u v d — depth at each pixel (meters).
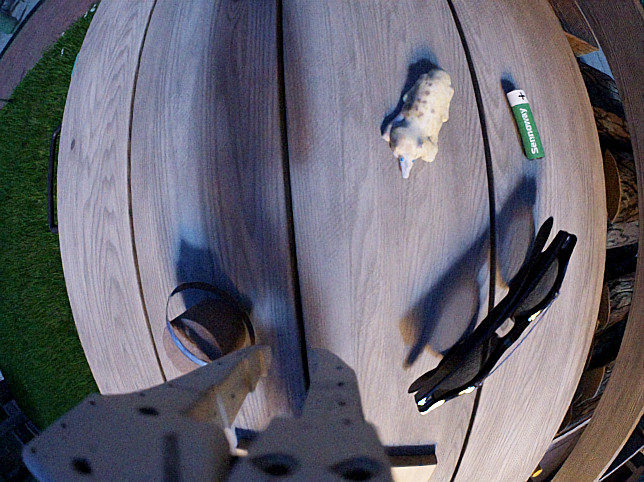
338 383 0.073
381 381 0.197
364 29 0.172
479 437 0.196
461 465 0.201
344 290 0.192
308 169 0.187
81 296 0.220
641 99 0.119
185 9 0.181
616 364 0.188
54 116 0.737
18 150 0.765
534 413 0.189
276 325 0.199
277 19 0.179
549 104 0.163
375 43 0.173
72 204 0.210
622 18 0.084
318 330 0.197
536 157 0.158
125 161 0.199
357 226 0.187
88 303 0.219
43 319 0.884
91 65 0.195
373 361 0.196
